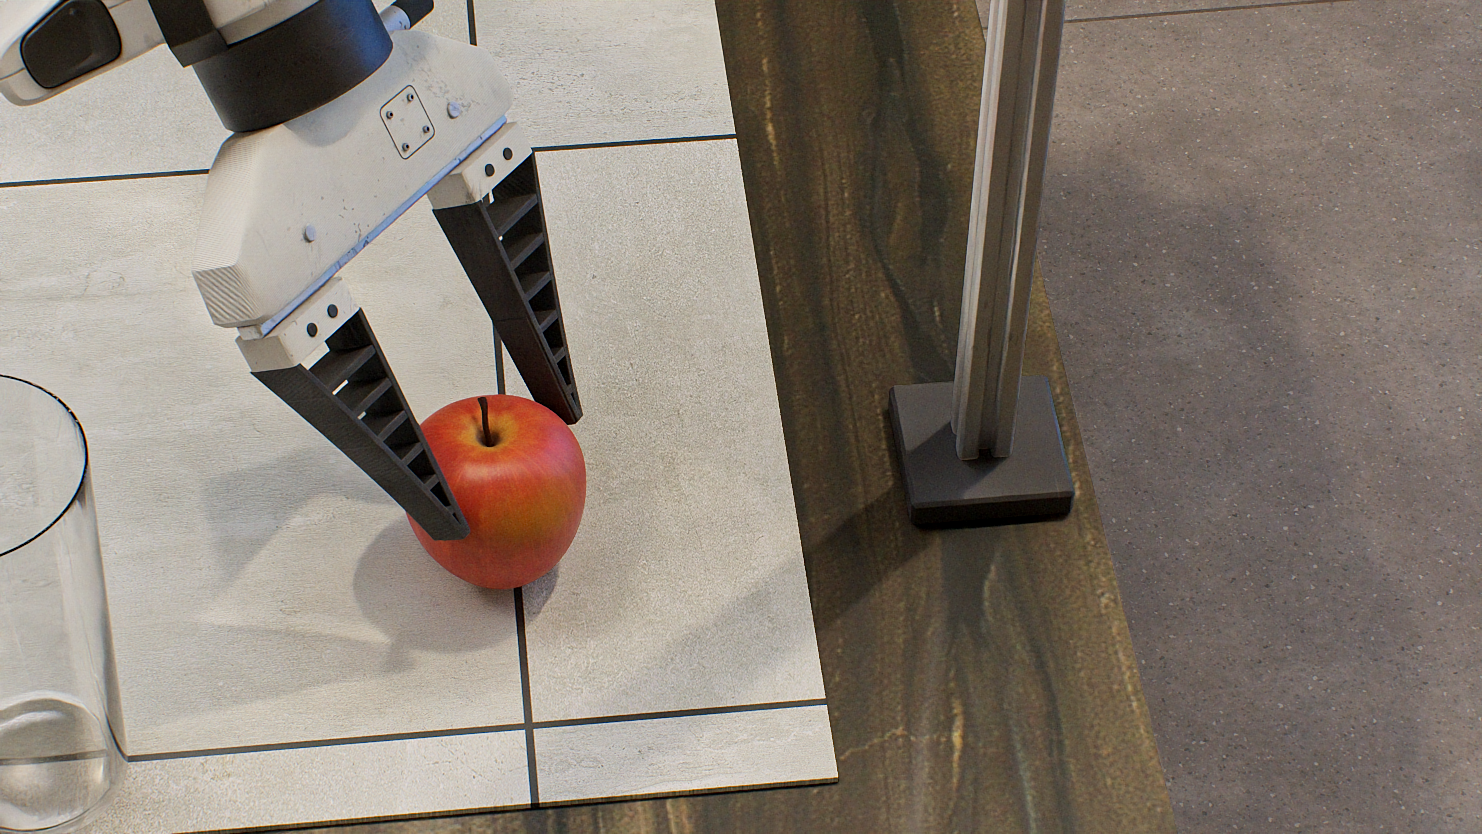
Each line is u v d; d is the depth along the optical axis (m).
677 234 1.232
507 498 1.065
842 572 1.124
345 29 1.002
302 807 1.049
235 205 0.993
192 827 1.043
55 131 1.265
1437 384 2.273
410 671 1.088
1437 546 2.172
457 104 1.063
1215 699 2.081
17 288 1.207
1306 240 2.368
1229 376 2.275
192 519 1.132
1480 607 2.136
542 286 1.097
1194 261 2.352
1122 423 2.243
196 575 1.114
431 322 1.198
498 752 1.066
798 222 1.241
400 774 1.059
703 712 1.078
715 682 1.087
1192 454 2.224
